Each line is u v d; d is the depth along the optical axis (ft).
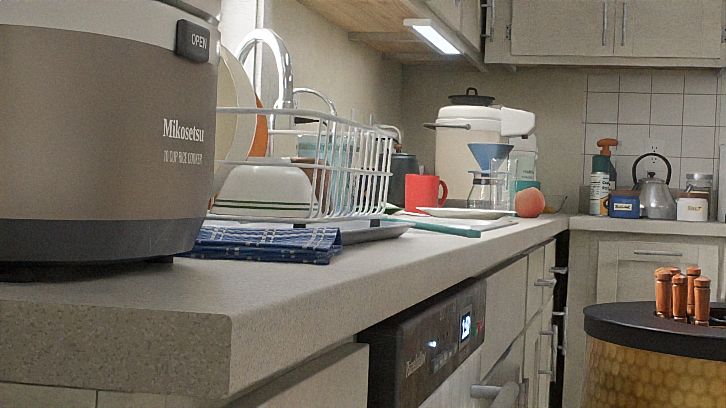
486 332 5.698
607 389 5.596
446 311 3.918
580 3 12.356
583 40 12.326
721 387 5.094
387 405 3.161
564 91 13.426
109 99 2.125
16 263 2.097
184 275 2.394
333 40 10.577
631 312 6.020
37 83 2.033
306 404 2.461
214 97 2.595
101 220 2.140
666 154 13.161
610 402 5.560
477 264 4.557
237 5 8.395
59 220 2.080
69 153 2.070
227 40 8.412
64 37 2.057
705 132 13.069
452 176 10.647
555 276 12.620
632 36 12.217
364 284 2.581
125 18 2.143
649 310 6.169
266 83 8.520
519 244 6.337
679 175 13.131
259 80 8.395
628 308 6.233
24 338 1.786
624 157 13.261
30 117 2.031
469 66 13.601
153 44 2.232
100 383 1.759
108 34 2.116
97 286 2.073
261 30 6.524
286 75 6.289
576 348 11.498
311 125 9.972
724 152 12.865
